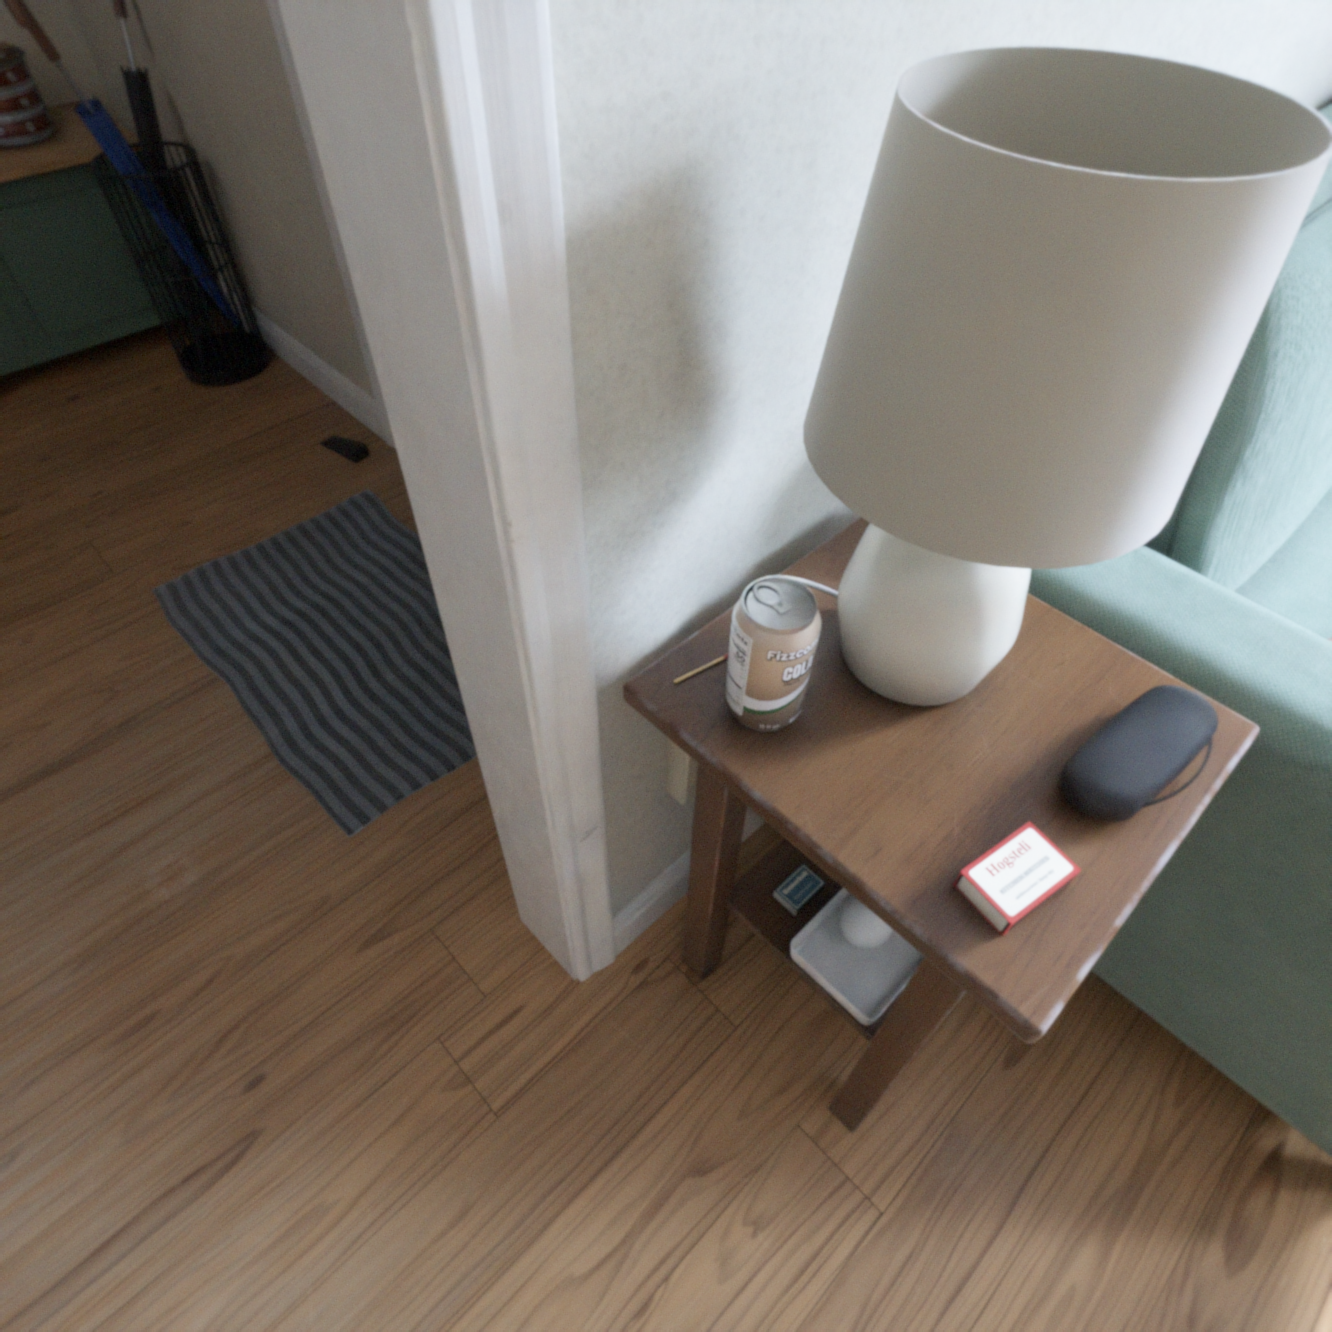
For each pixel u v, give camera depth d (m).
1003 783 0.657
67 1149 1.005
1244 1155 1.026
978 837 0.625
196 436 1.957
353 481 1.858
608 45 0.415
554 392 0.498
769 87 0.503
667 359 0.575
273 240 1.857
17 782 1.337
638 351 0.550
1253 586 1.051
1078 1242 0.964
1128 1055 1.099
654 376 0.575
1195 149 0.496
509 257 0.431
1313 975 0.811
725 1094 1.059
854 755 0.672
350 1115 1.035
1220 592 0.807
